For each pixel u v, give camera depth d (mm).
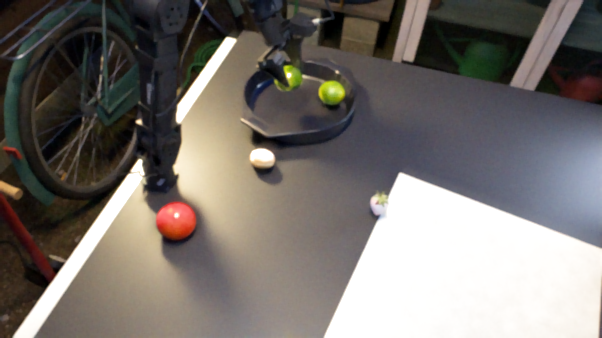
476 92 1223
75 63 2313
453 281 851
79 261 845
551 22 2037
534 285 854
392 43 2813
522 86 2311
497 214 959
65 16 1580
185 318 781
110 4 2465
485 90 1231
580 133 1137
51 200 1660
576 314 820
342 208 950
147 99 827
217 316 786
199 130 1079
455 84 1242
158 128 852
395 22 2984
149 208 926
